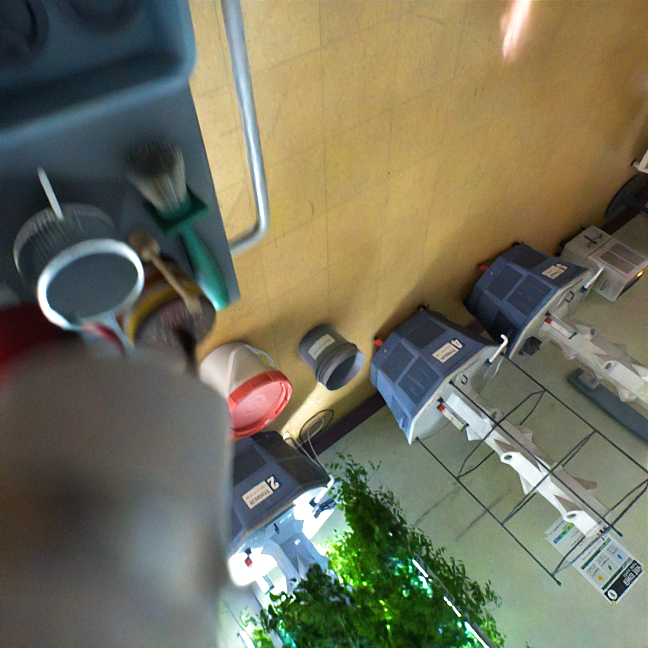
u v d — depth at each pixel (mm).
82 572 98
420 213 2395
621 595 2741
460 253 2953
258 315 2099
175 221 460
